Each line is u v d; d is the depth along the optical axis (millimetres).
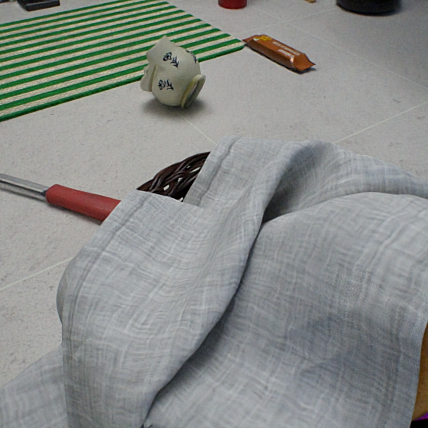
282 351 211
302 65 626
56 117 529
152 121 526
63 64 625
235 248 229
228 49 671
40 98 554
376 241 182
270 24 759
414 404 170
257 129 517
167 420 195
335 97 575
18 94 560
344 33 735
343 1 803
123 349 216
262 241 229
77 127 514
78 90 570
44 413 272
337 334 190
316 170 249
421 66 647
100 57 643
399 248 175
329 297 190
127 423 197
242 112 544
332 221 199
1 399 270
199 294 222
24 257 368
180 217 293
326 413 193
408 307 163
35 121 522
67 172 452
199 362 223
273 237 222
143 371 202
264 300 218
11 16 769
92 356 224
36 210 410
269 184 240
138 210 283
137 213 282
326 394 196
